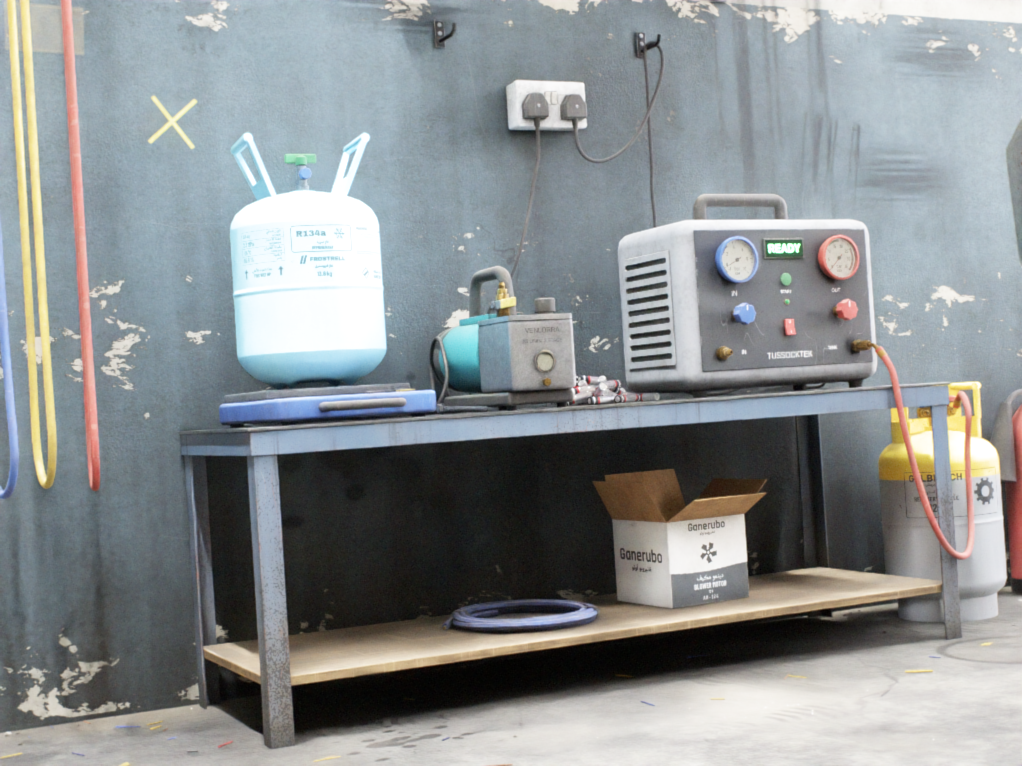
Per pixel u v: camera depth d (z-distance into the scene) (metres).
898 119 3.274
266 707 2.200
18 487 2.457
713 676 2.531
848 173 3.210
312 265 2.382
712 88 3.069
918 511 2.936
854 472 3.187
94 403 2.211
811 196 3.166
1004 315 3.383
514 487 2.843
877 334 3.227
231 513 2.608
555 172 2.906
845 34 3.220
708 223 2.664
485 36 2.852
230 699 2.595
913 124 3.291
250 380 2.631
